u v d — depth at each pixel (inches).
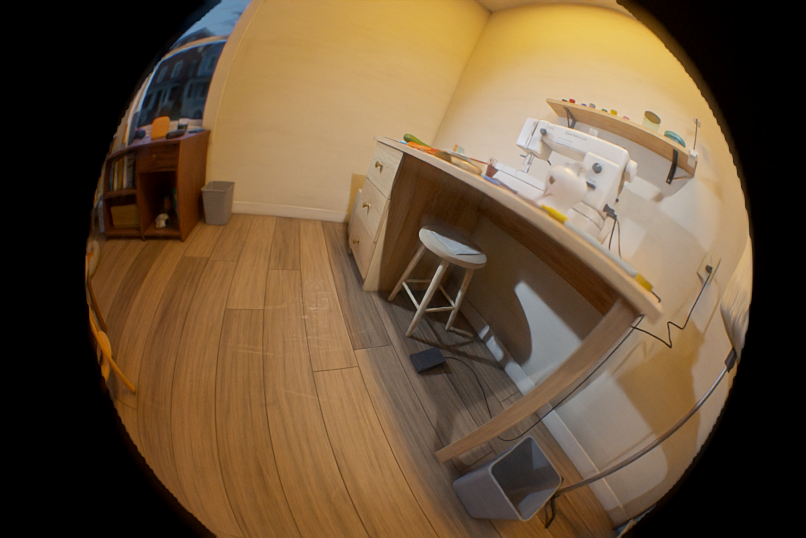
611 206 18.85
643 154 19.51
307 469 16.50
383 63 43.55
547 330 34.81
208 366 19.71
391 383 30.96
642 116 17.65
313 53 34.55
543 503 12.04
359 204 48.07
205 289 28.25
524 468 18.75
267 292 34.99
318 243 54.29
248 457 14.18
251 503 9.74
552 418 30.60
